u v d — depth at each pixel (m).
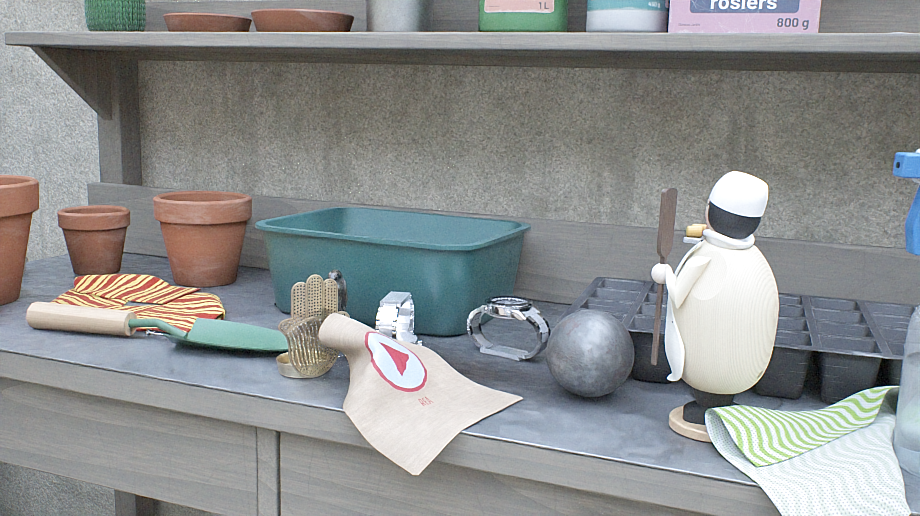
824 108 1.010
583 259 1.060
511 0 0.955
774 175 1.041
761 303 0.637
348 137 1.245
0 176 1.061
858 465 0.598
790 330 0.790
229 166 1.328
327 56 1.166
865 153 1.001
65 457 0.865
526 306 0.839
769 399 0.759
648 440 0.662
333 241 0.939
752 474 0.603
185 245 1.095
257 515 0.787
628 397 0.754
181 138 1.353
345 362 0.827
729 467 0.617
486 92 1.158
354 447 0.734
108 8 1.157
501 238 0.941
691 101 1.063
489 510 0.695
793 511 0.572
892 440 0.650
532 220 1.077
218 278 1.119
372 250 0.921
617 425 0.690
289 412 0.728
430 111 1.192
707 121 1.060
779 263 0.976
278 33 1.019
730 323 0.635
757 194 0.633
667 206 0.646
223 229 1.099
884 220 1.005
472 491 0.699
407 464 0.645
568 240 1.063
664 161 1.086
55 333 0.897
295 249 0.963
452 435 0.665
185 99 1.339
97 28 1.166
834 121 1.008
